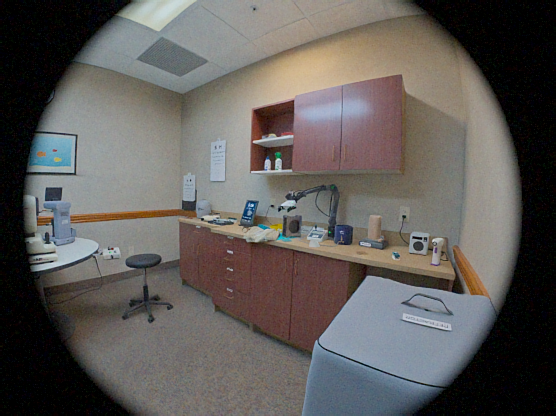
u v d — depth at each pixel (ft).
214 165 9.089
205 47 6.738
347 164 4.943
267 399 3.838
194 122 9.944
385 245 4.915
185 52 6.930
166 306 7.096
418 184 4.951
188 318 6.510
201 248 7.828
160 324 6.054
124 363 4.339
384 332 1.291
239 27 5.790
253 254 5.789
